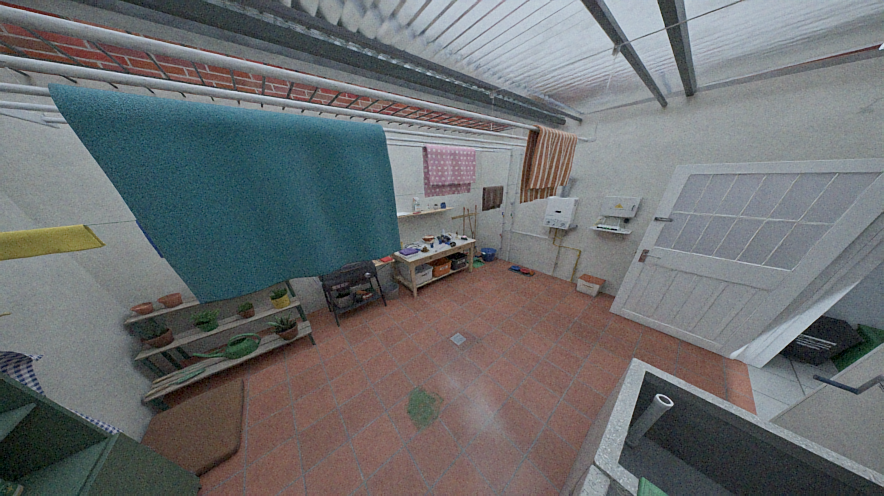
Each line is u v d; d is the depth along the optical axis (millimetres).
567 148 942
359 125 641
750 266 1507
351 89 366
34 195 1212
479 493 1051
